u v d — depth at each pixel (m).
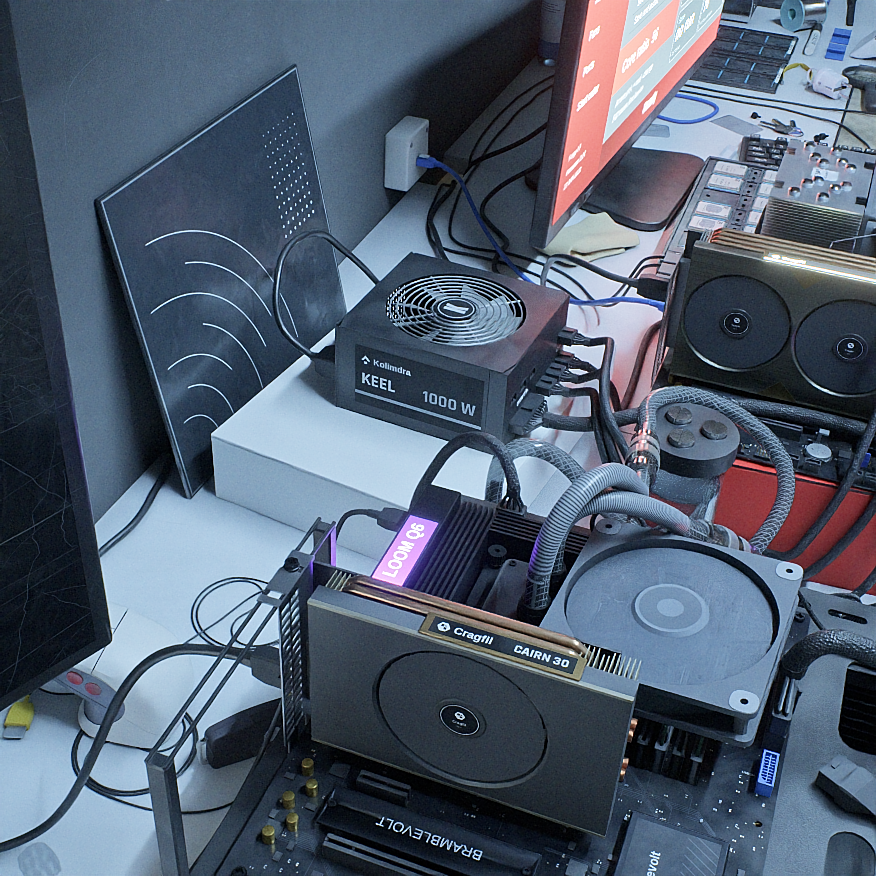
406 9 1.455
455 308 1.076
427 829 0.599
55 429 0.575
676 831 0.605
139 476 1.119
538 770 0.583
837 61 2.096
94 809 0.830
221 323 1.111
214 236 1.089
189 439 1.081
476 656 0.554
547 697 0.552
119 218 0.965
